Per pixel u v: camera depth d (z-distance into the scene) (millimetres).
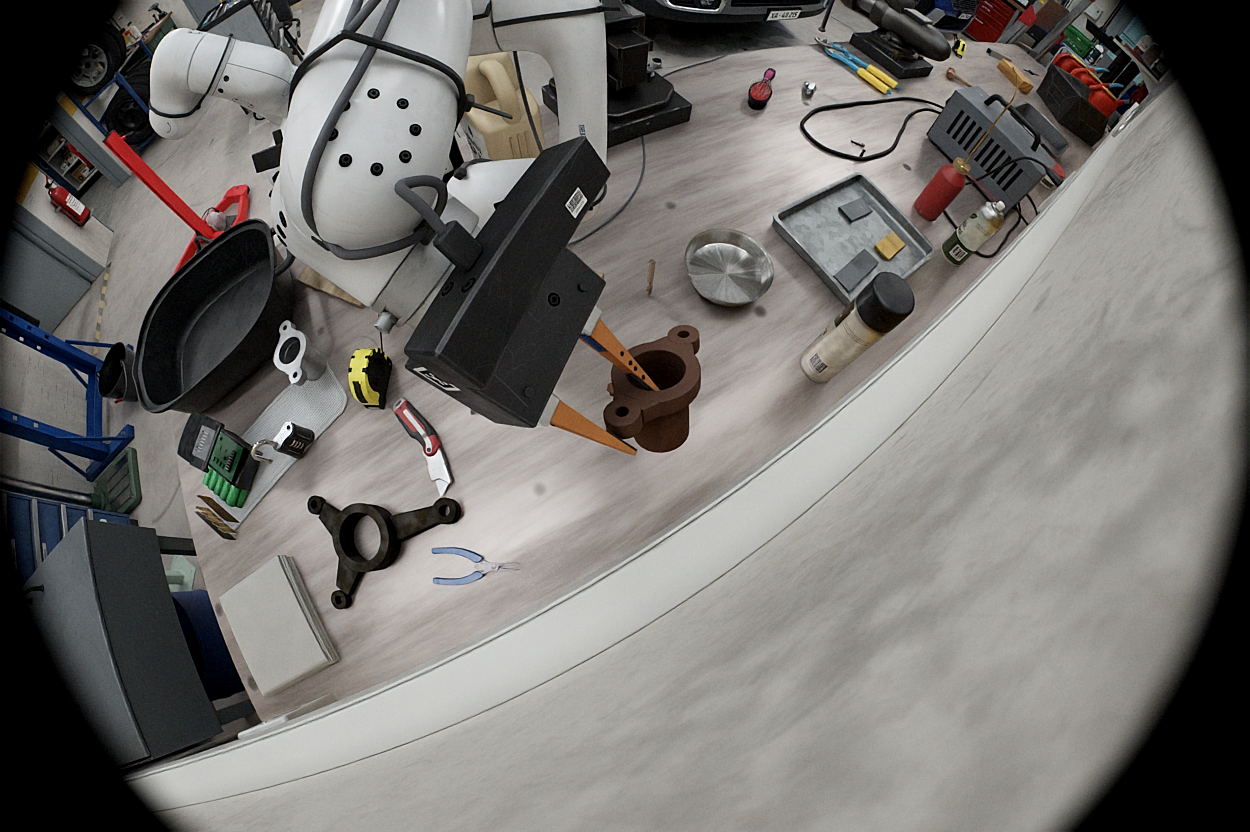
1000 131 689
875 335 478
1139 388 60
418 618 512
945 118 810
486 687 202
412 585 527
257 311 661
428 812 90
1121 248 134
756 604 153
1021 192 727
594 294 263
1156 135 221
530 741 128
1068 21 1181
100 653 341
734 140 829
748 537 236
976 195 844
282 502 552
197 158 2121
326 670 468
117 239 1873
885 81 988
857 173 779
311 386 616
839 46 1008
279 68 320
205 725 470
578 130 341
